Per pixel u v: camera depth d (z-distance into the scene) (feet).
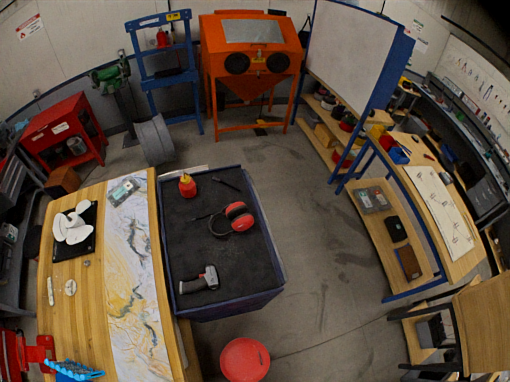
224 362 3.846
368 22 2.308
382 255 5.288
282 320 5.347
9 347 3.845
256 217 3.212
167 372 2.303
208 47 4.334
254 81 5.819
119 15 3.505
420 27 3.484
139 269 2.818
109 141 8.186
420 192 3.543
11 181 4.629
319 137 7.317
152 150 6.065
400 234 5.241
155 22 3.692
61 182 5.990
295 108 7.471
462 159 7.053
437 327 3.725
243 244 3.045
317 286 5.680
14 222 5.690
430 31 3.396
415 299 5.389
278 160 7.455
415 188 3.628
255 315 5.410
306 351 5.009
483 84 2.968
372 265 5.886
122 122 7.925
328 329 5.211
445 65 4.781
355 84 3.972
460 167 6.756
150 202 3.250
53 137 5.262
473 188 5.936
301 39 5.607
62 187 6.084
